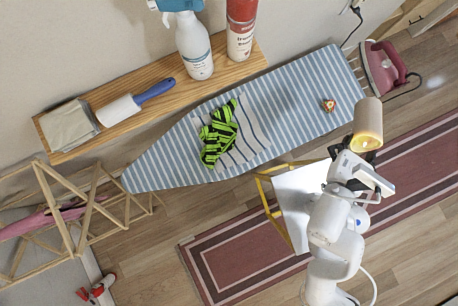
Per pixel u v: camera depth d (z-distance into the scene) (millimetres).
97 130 576
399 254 1800
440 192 1830
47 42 406
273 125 990
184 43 434
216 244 1800
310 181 980
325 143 1864
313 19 793
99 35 443
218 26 587
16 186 1032
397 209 1820
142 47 532
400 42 1927
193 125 990
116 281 1785
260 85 1003
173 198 1832
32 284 1272
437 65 1913
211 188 1838
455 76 1906
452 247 1805
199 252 1796
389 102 1889
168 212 1824
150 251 1802
